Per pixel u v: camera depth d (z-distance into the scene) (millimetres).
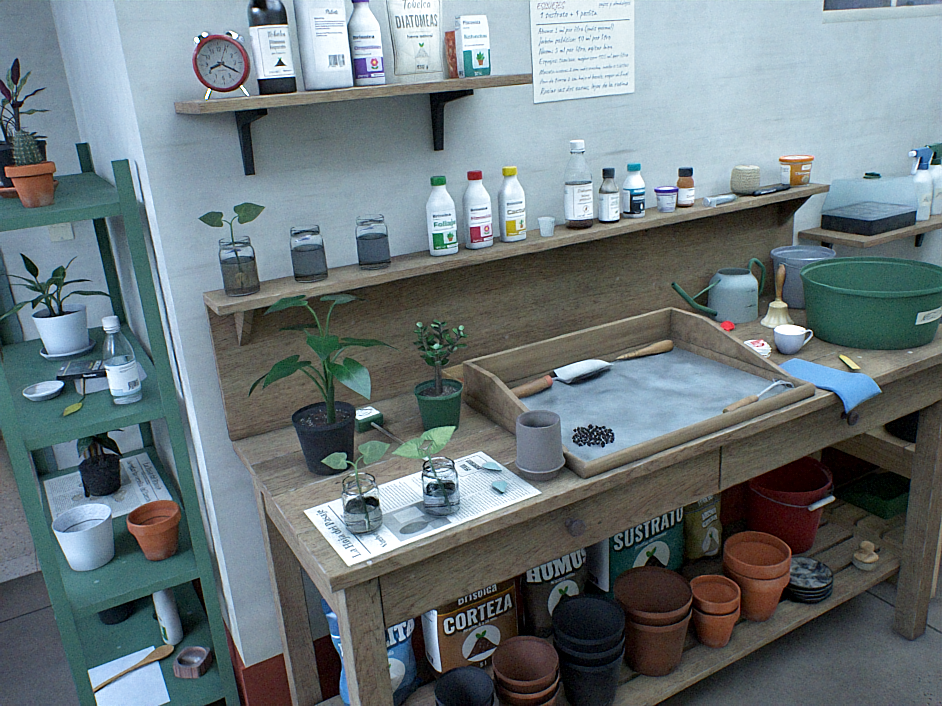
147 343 2184
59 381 1879
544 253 1951
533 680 1790
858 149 2470
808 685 2098
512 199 1787
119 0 1411
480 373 1685
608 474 1436
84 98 2196
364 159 1705
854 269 2136
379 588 1304
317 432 1466
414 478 1469
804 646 2233
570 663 1753
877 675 2113
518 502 1366
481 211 1757
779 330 1947
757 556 2103
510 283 1925
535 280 1959
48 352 2103
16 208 1619
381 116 1699
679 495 1598
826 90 2335
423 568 1331
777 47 2199
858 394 1703
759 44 2164
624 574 1960
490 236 1787
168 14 1454
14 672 2373
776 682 2116
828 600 2104
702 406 1666
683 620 1831
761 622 2044
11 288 2599
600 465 1432
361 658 1310
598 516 1501
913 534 2144
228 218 1598
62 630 1753
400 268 1662
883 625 2289
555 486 1409
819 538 2368
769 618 2048
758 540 2102
